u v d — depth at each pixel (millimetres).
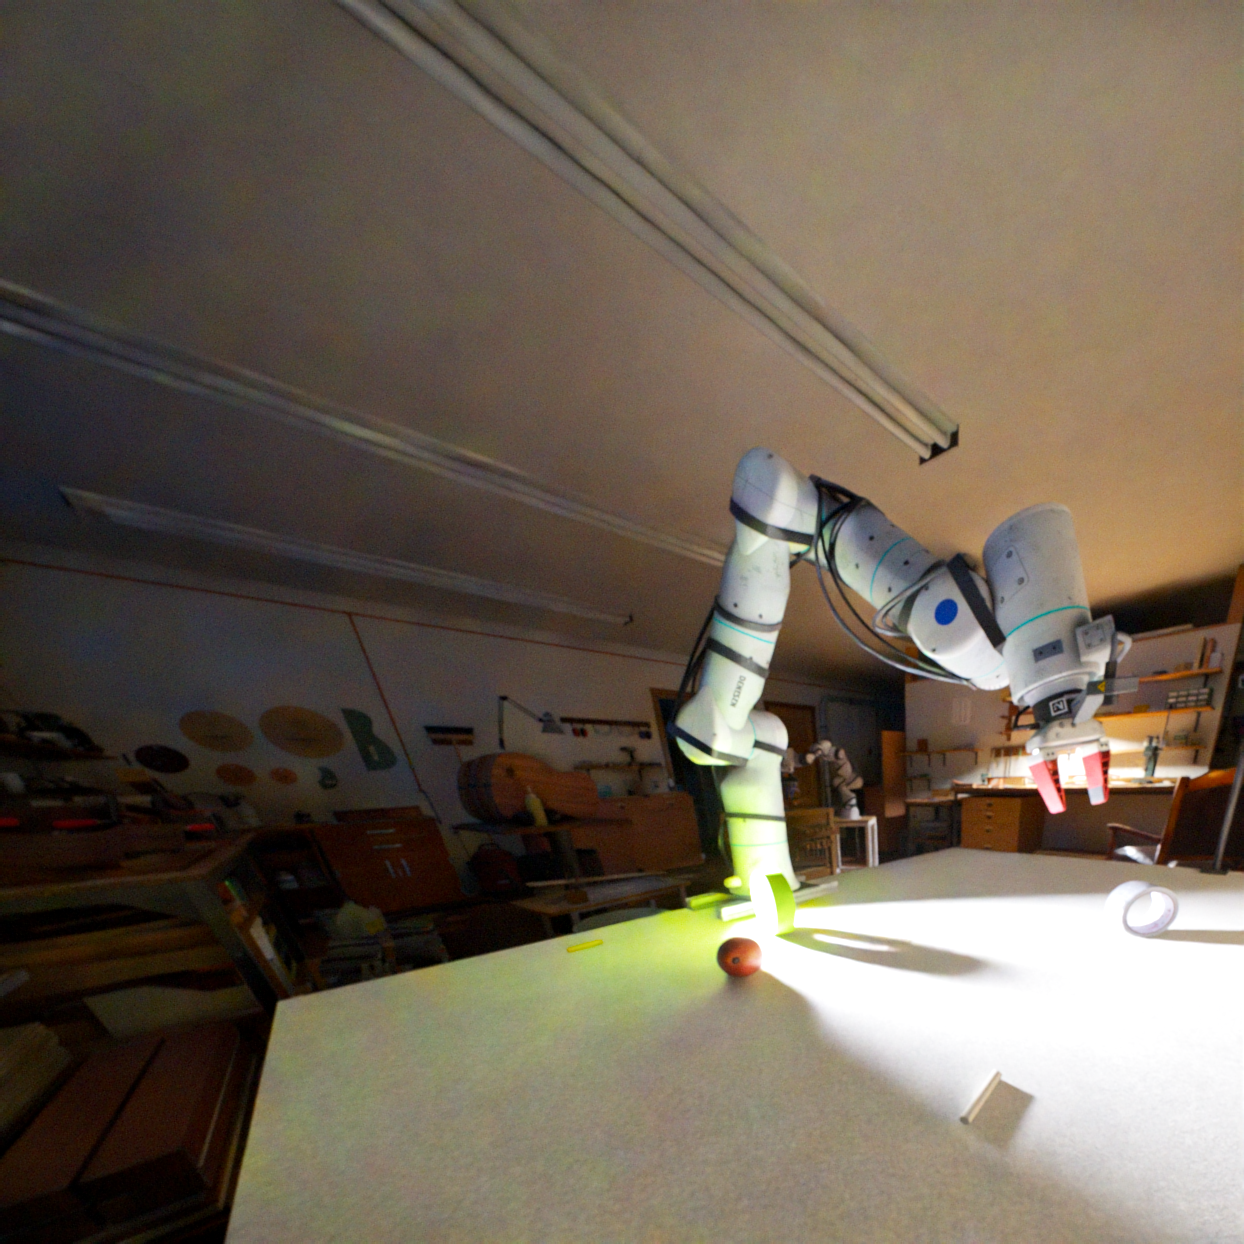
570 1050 504
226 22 829
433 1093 439
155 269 1214
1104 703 492
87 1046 1259
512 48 856
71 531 2386
